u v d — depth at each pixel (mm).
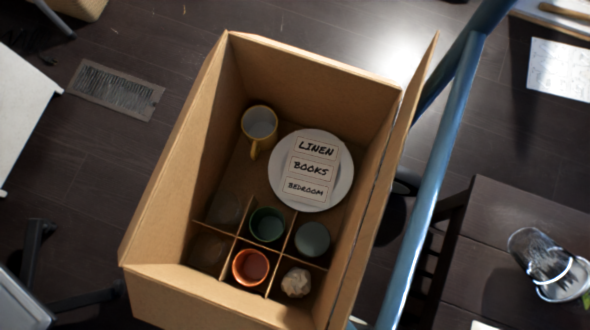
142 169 1271
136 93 1327
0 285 760
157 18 1396
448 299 751
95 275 1196
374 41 1376
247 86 815
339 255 664
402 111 533
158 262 682
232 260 815
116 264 1203
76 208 1242
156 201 583
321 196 856
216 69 634
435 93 500
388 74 1348
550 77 1345
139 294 585
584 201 1249
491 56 1364
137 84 1334
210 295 567
